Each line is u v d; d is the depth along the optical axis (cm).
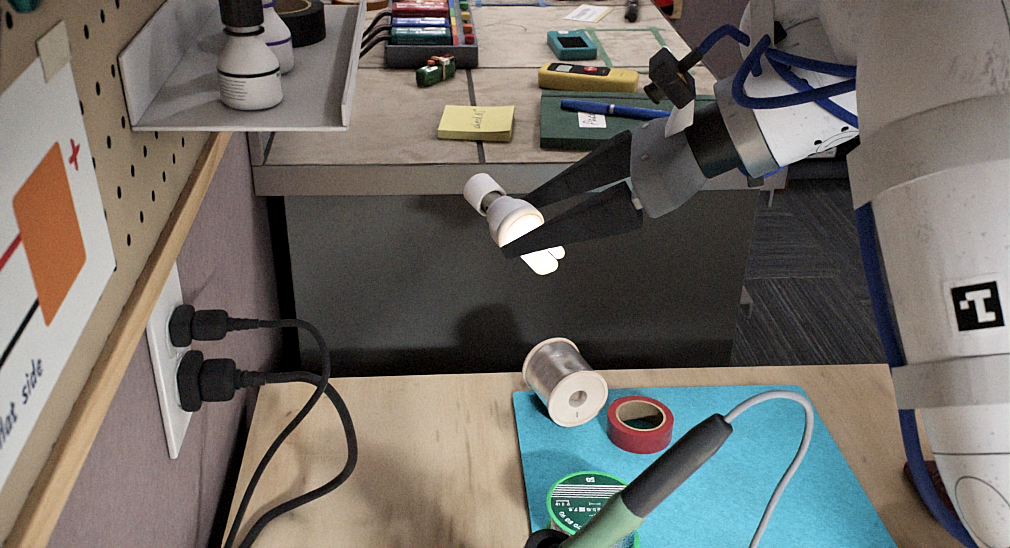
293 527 72.7
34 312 35.9
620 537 51.8
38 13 37.1
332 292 101.8
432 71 115.4
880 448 82.2
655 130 74.5
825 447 81.5
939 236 40.6
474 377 89.6
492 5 149.4
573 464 78.7
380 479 77.4
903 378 44.4
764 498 75.9
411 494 75.9
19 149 35.0
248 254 91.5
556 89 115.2
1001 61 39.9
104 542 50.5
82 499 47.4
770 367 92.2
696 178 71.1
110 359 42.9
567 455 79.7
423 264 101.0
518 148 99.5
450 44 121.4
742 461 79.6
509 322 105.5
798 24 67.4
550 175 96.6
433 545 71.3
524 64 124.0
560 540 55.3
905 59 41.7
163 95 51.9
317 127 48.7
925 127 40.8
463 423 83.7
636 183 69.9
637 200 70.6
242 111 50.2
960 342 40.2
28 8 31.3
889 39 42.6
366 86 115.2
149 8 52.2
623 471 78.1
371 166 94.7
